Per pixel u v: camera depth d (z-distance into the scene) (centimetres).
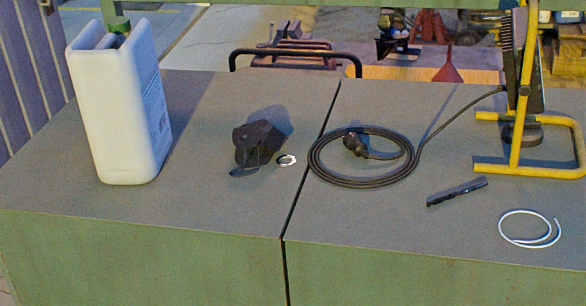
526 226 115.9
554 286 110.4
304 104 157.2
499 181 127.1
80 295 141.9
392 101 155.5
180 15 649.9
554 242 111.8
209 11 653.5
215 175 135.5
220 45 584.2
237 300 130.9
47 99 394.2
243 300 130.5
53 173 140.3
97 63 119.2
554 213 118.3
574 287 109.5
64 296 143.4
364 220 120.4
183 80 172.1
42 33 387.6
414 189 126.9
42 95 390.7
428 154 136.3
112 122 126.0
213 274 128.5
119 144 128.7
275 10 643.1
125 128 126.5
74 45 122.5
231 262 125.5
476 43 529.3
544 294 111.8
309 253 119.5
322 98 159.0
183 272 130.2
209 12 651.3
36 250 137.2
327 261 119.5
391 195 125.9
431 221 118.8
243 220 122.8
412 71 352.5
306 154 139.5
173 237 125.6
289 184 131.1
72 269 137.8
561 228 114.9
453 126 144.5
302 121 150.8
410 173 131.3
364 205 124.0
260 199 127.7
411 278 116.9
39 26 384.4
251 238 120.9
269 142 136.3
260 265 124.1
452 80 331.8
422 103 153.7
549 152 133.9
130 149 129.1
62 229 131.8
